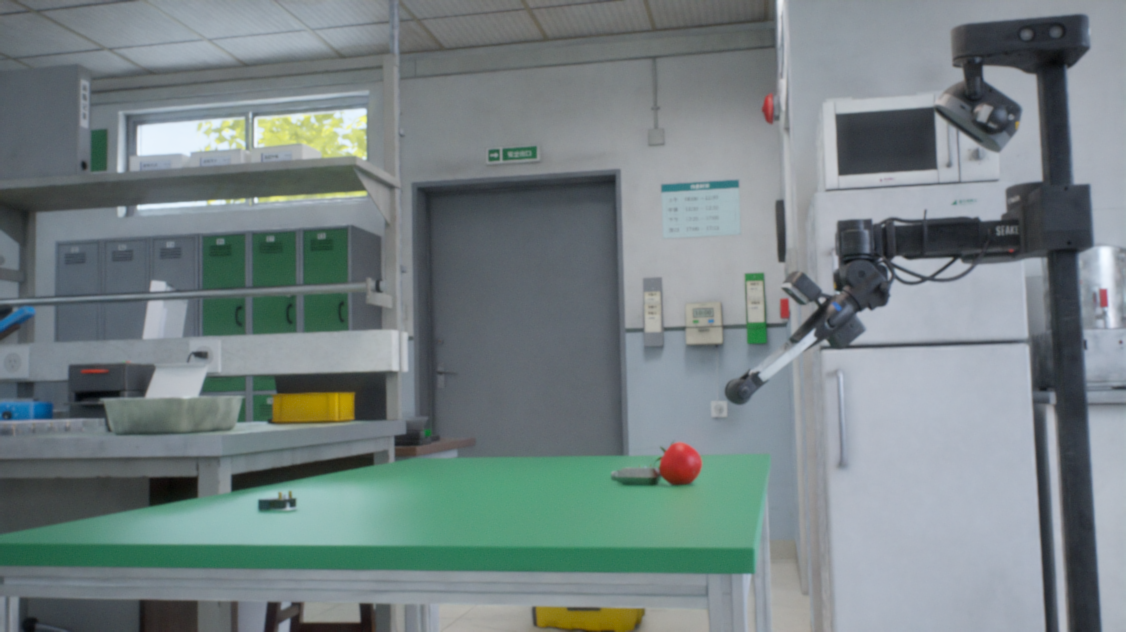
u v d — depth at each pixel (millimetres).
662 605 942
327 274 5571
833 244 2798
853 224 1675
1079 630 1549
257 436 1848
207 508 1381
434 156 5978
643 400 5651
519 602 969
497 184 5965
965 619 2670
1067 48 1539
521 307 6021
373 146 6053
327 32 5687
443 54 6010
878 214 2781
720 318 5493
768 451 5506
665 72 5754
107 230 6347
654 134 5707
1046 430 2697
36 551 1065
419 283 5973
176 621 2983
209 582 1042
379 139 6049
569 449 5910
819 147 3063
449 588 991
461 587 989
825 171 2883
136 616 2853
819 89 3412
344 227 5571
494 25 5639
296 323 5591
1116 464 2650
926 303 2742
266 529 1136
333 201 6174
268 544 1016
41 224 6438
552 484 1625
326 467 2883
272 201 6286
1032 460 2666
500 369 6019
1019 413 2679
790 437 5489
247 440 1812
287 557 1008
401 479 1801
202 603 1750
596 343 5923
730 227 5622
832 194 2808
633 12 5495
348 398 2497
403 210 5991
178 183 2519
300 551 1006
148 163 2555
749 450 5525
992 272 2716
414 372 5910
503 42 5913
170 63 6132
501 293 6050
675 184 5695
